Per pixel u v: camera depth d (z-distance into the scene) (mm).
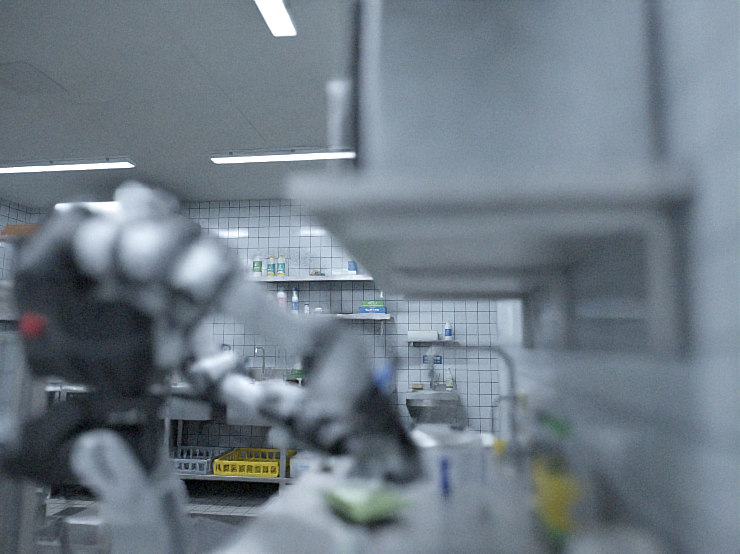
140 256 724
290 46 2297
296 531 875
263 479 3696
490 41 662
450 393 3906
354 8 696
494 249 873
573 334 1067
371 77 678
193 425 4507
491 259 972
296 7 2033
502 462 1408
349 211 633
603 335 871
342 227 718
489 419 4182
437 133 655
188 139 3340
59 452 988
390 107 668
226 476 3735
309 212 638
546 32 654
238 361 1281
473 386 4234
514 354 1920
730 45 484
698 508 555
